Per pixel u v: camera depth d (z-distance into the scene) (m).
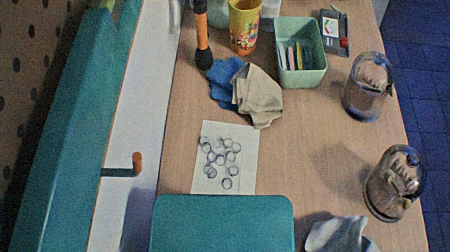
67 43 0.250
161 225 0.429
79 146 0.198
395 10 2.183
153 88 0.618
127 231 0.483
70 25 0.253
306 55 0.788
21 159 0.195
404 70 1.921
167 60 0.731
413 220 0.609
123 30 0.265
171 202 0.444
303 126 0.716
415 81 1.881
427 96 1.828
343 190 0.644
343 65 0.796
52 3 0.223
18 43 0.187
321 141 0.697
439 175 1.588
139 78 0.526
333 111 0.733
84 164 0.204
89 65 0.211
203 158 0.683
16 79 0.187
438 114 1.767
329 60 0.804
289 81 0.738
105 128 0.234
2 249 0.174
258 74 0.735
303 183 0.654
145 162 0.578
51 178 0.172
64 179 0.180
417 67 1.934
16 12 0.182
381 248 0.587
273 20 0.785
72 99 0.197
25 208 0.165
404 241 0.590
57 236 0.171
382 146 0.689
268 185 0.653
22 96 0.194
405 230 0.600
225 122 0.723
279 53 0.803
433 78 1.892
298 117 0.727
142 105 0.549
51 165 0.176
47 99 0.225
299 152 0.686
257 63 0.801
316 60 0.781
